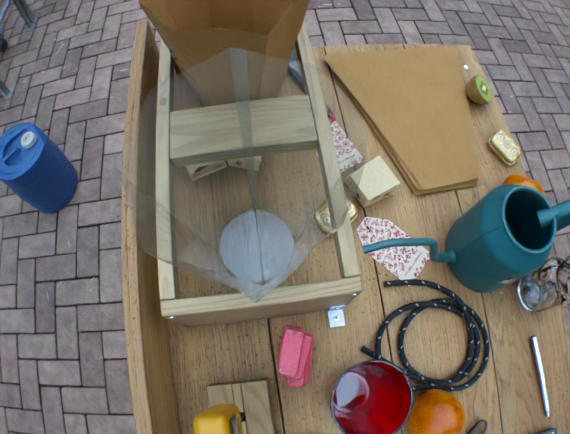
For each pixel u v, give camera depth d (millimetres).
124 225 440
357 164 603
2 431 1174
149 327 432
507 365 495
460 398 482
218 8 533
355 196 581
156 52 613
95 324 1358
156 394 405
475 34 1895
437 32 1881
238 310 420
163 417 409
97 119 1671
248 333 516
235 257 552
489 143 611
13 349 1305
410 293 535
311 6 1921
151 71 574
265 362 503
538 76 1812
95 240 1473
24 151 1255
